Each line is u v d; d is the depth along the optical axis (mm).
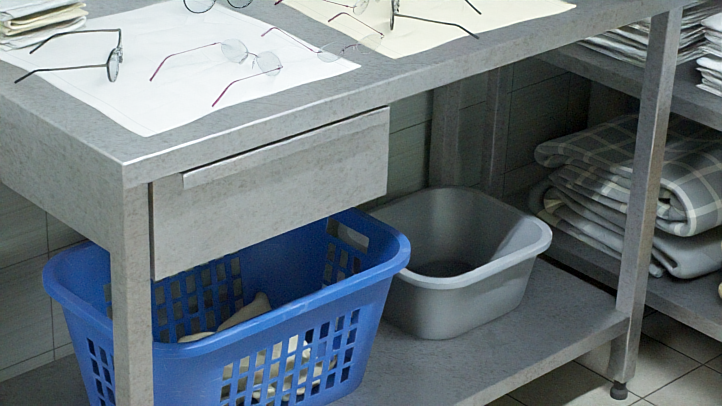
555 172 3412
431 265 3279
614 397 3233
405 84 2401
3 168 2477
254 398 2825
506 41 2530
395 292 3016
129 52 2429
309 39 2506
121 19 2552
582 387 3270
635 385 3283
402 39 2519
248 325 2529
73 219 2359
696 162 3256
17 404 2789
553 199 3461
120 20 2548
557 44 2618
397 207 3200
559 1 2703
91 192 2298
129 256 2188
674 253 3227
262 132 2234
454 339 3033
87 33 2493
